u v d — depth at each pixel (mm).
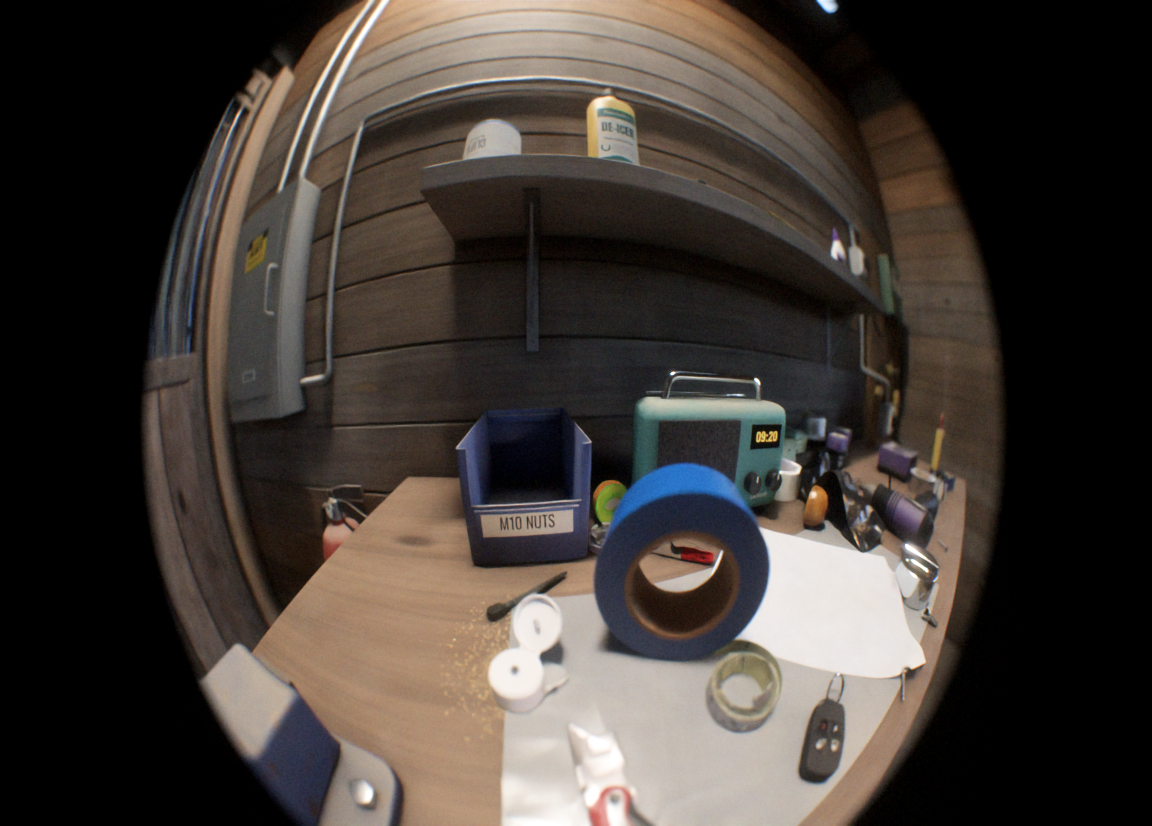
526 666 158
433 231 463
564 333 536
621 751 103
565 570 284
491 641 197
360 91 319
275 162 278
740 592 149
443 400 523
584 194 349
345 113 328
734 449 342
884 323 680
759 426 339
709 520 151
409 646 172
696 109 473
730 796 62
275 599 499
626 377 566
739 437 339
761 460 348
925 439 587
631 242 523
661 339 565
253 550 442
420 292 481
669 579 271
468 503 278
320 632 142
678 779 84
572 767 101
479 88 403
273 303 322
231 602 259
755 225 350
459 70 378
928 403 560
